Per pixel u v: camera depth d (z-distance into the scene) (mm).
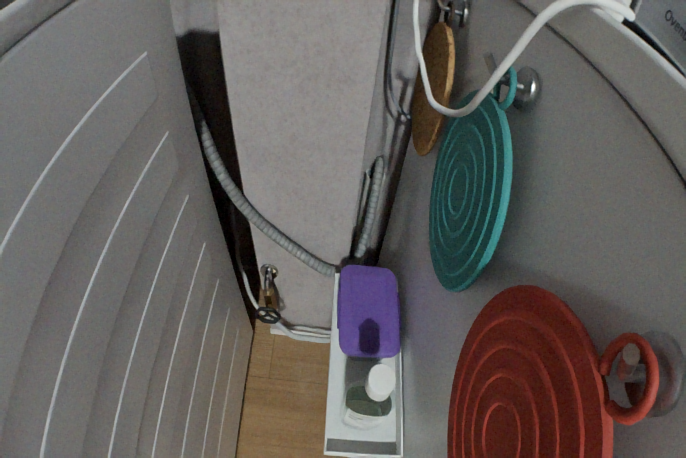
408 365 452
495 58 200
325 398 851
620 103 86
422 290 408
